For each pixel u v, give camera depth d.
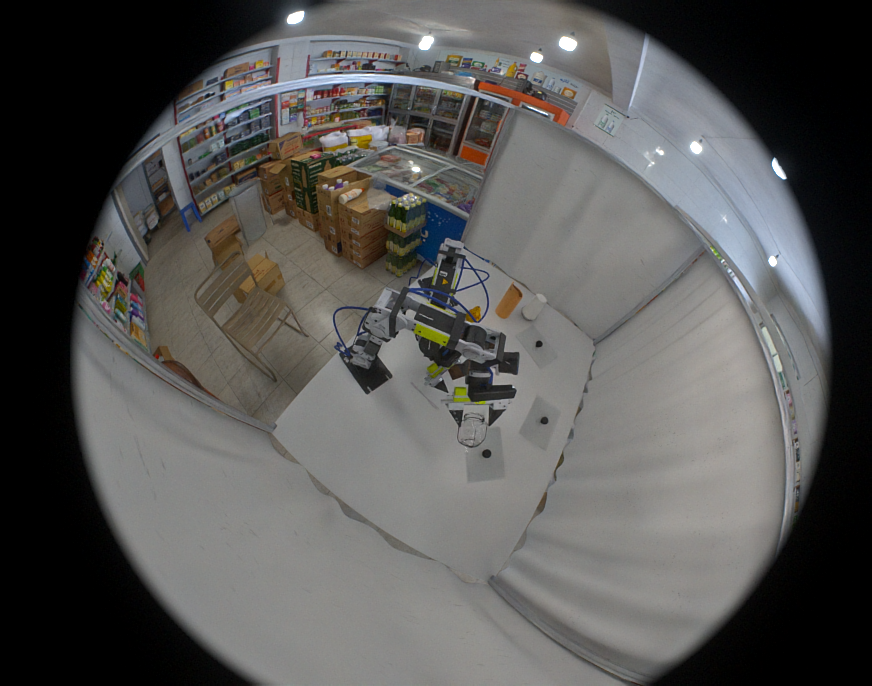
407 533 0.673
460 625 0.257
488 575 0.644
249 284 1.425
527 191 0.919
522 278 1.326
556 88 1.929
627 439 0.622
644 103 1.030
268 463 0.452
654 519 0.334
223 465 0.256
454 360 0.727
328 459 0.721
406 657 0.125
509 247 1.223
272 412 1.359
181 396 0.265
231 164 1.806
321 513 0.472
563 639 0.214
